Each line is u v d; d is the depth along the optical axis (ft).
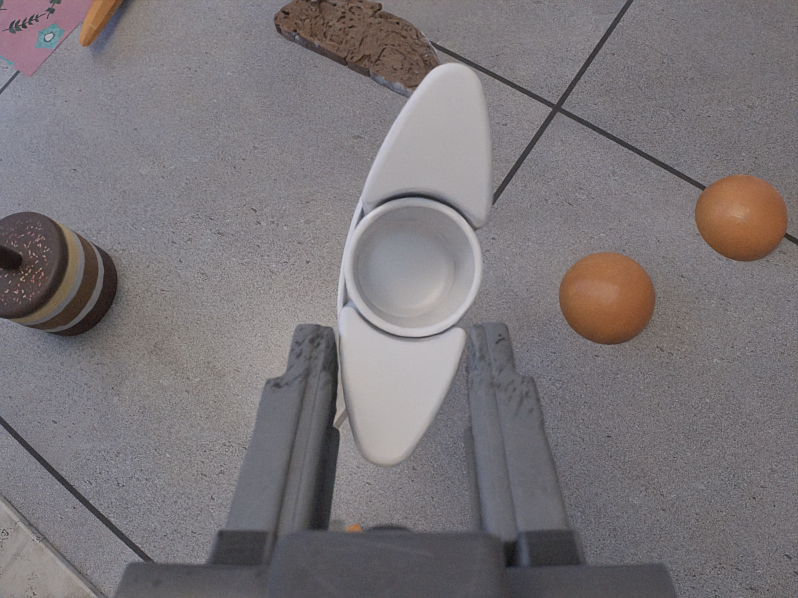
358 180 1.542
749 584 1.187
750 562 1.200
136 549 1.318
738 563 1.202
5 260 1.235
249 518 0.358
